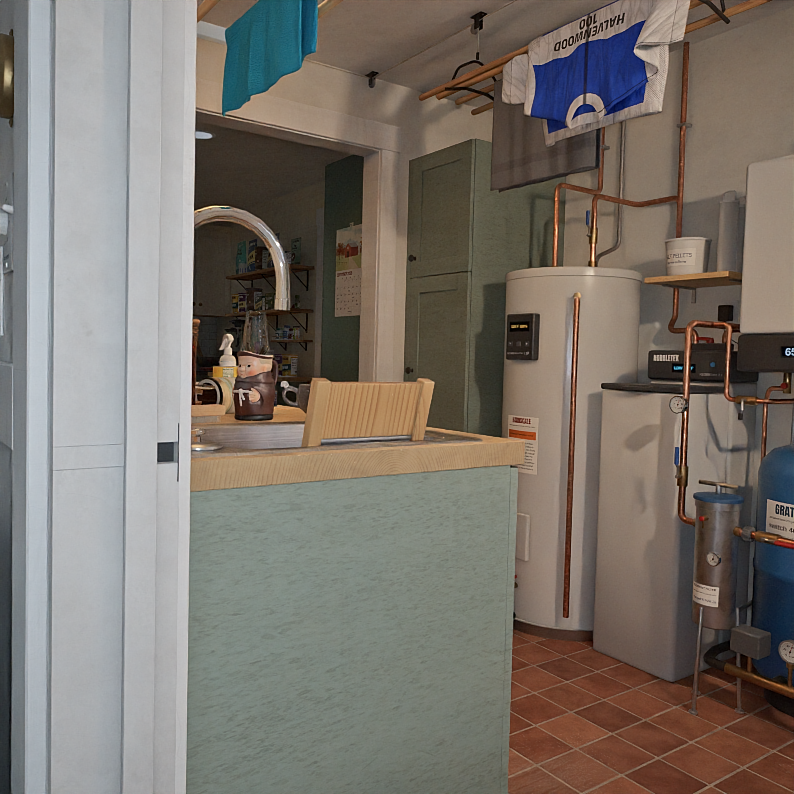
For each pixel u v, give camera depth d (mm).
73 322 693
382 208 3382
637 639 2557
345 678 1050
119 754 737
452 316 3227
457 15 2718
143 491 728
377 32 2876
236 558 945
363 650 1065
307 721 1017
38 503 700
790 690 2097
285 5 1118
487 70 2480
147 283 720
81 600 709
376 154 3395
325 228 4043
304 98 3149
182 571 784
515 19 2738
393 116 3415
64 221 684
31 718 706
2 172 954
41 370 696
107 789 732
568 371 2781
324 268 4057
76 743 713
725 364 2368
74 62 682
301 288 5588
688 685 2436
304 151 4570
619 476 2617
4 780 956
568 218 3433
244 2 2659
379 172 3386
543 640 2799
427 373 3374
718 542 2214
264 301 5790
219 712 942
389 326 3436
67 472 696
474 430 3189
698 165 2890
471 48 3001
